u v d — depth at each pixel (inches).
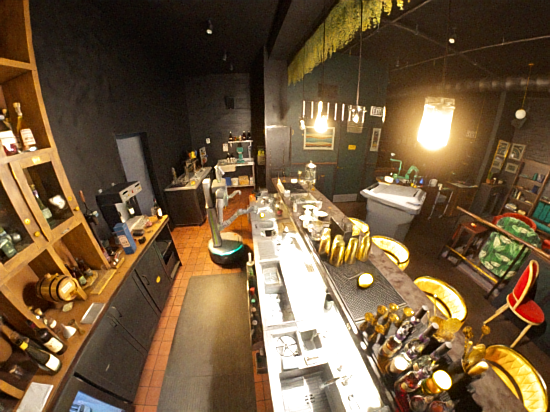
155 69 103.40
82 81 46.32
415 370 18.44
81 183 51.17
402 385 17.01
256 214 96.06
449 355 20.41
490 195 131.17
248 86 182.47
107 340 34.86
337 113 139.09
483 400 13.16
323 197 87.26
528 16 26.88
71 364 22.22
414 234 125.63
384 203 87.41
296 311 43.50
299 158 152.94
